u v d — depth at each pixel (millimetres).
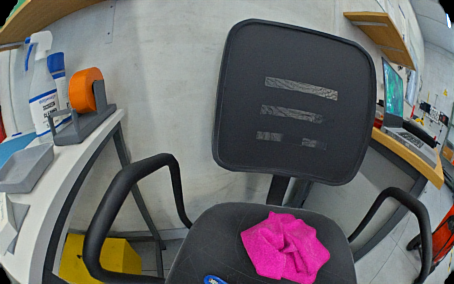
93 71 226
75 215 510
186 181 613
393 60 616
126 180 202
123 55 334
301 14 406
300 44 332
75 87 195
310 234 328
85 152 179
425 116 1572
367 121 317
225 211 428
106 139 282
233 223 389
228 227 376
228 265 282
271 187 524
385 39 412
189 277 250
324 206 660
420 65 1059
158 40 349
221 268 275
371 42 541
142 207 511
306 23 428
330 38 308
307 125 402
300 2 378
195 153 564
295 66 347
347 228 509
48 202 83
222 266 279
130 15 279
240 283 243
